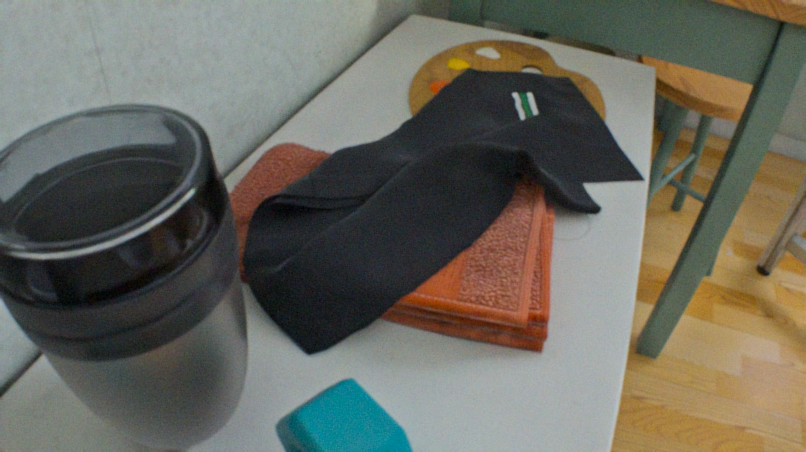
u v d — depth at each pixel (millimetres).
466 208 410
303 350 345
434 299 350
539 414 313
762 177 1588
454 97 560
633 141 544
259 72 508
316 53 596
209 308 221
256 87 510
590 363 341
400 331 359
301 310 355
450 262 379
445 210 405
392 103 584
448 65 648
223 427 302
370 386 327
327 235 368
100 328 189
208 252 210
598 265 408
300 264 354
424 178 433
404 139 511
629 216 453
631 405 996
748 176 778
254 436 299
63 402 306
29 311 184
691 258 905
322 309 355
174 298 201
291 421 239
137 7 349
